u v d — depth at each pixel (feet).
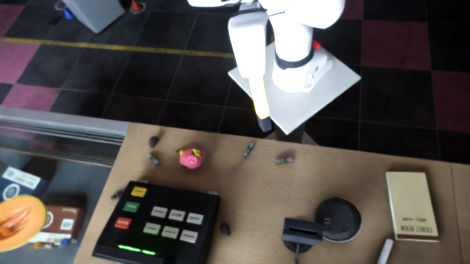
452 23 7.268
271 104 3.123
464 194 2.549
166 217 2.573
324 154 2.871
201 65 7.638
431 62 6.823
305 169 2.825
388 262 2.385
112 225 2.558
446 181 2.616
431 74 6.682
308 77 3.089
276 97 3.155
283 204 2.699
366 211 2.584
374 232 2.499
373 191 2.654
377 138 6.136
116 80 7.763
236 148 3.017
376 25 7.531
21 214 2.742
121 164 3.096
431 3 7.641
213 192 2.820
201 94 7.213
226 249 2.582
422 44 7.085
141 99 7.370
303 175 2.801
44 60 8.453
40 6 9.649
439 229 2.449
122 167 3.078
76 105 7.541
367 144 6.103
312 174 2.795
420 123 6.172
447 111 6.220
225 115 6.851
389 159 2.770
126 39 8.431
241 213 2.709
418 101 6.409
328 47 7.396
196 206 2.623
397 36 7.288
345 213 2.367
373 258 2.411
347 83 3.126
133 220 2.575
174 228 2.474
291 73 2.953
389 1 7.853
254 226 2.642
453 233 2.423
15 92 8.015
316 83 3.169
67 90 7.815
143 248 2.404
